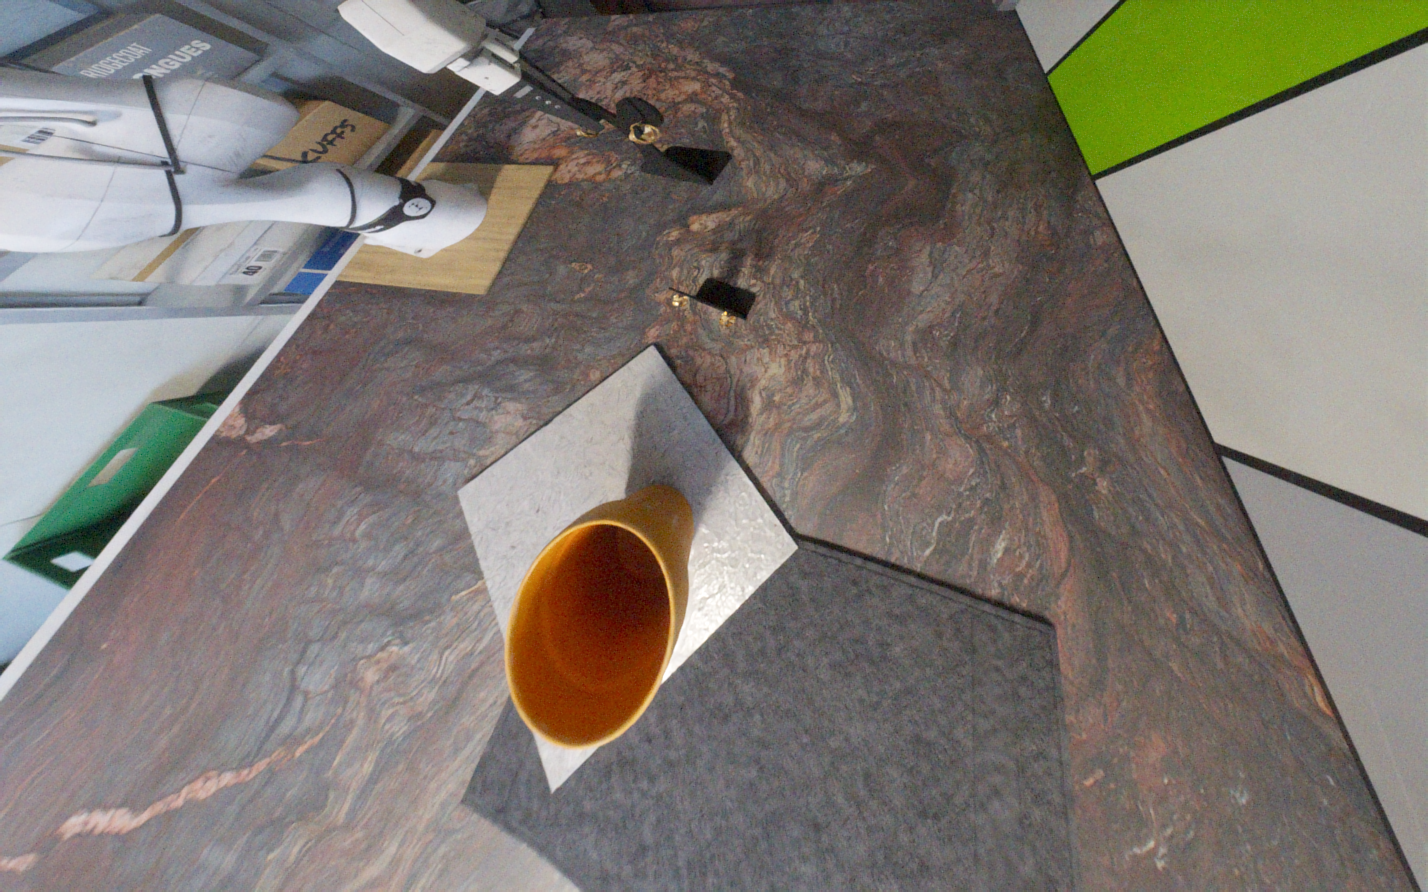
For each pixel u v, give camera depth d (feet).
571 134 2.503
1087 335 1.450
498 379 1.640
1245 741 0.913
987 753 0.943
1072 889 0.830
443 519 1.375
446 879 0.945
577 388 1.577
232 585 1.342
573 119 0.811
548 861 0.934
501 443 1.494
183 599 1.337
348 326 1.885
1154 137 1.484
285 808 1.041
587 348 1.668
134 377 3.462
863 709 1.005
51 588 3.101
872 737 0.978
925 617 1.084
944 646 1.049
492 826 0.981
